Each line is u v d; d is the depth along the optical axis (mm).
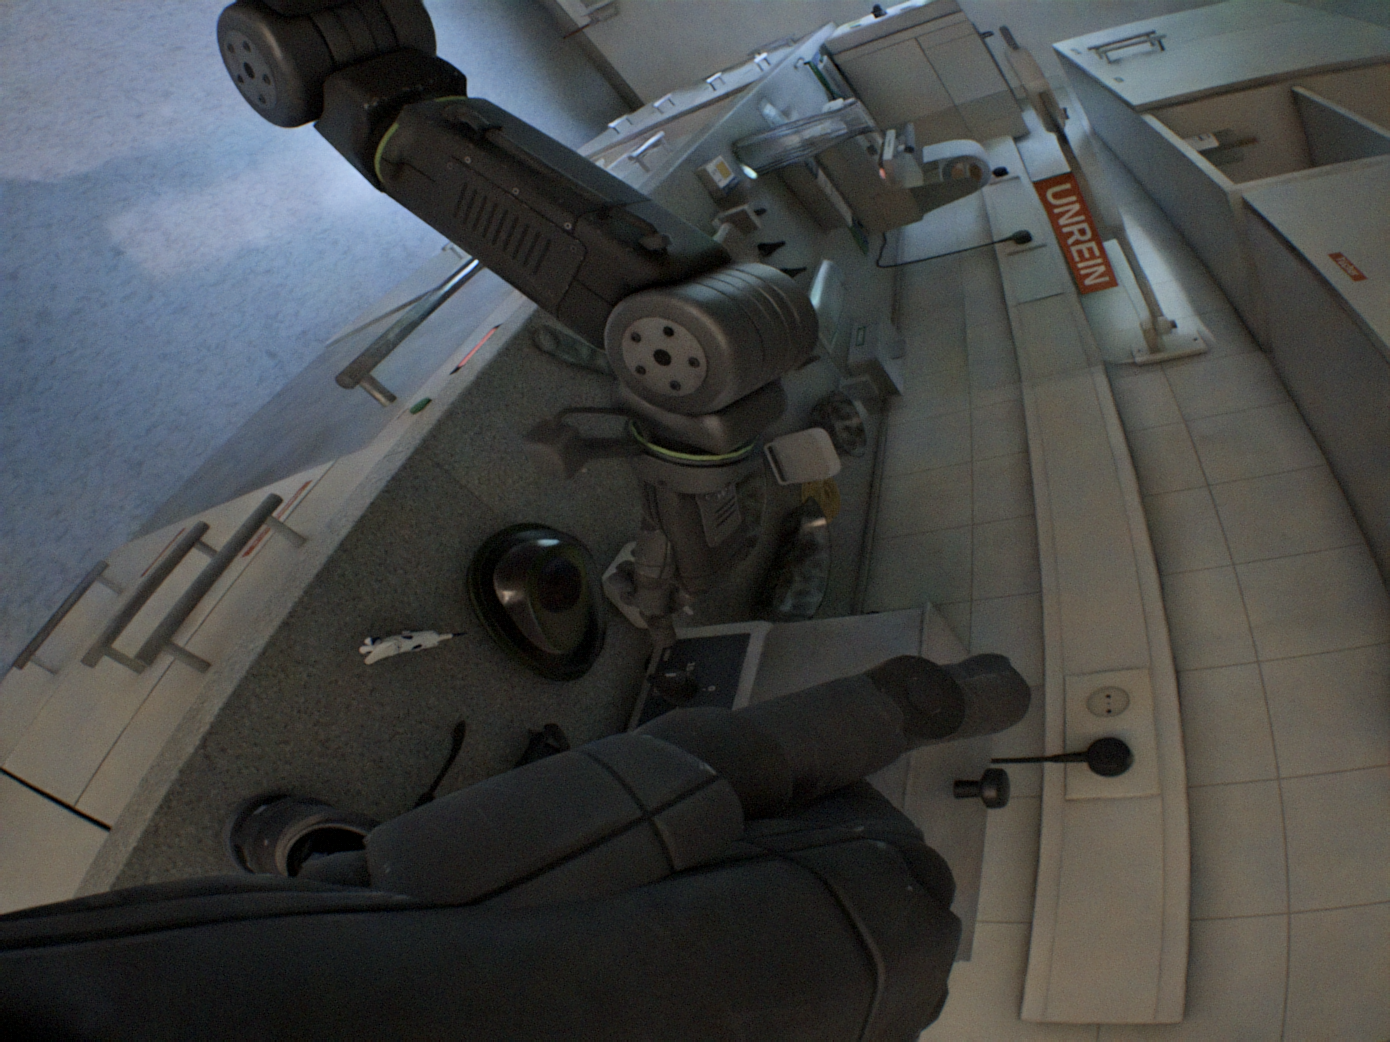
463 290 1049
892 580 997
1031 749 715
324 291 1496
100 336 1085
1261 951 447
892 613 518
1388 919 402
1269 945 447
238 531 478
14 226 961
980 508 1016
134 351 1135
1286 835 512
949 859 438
